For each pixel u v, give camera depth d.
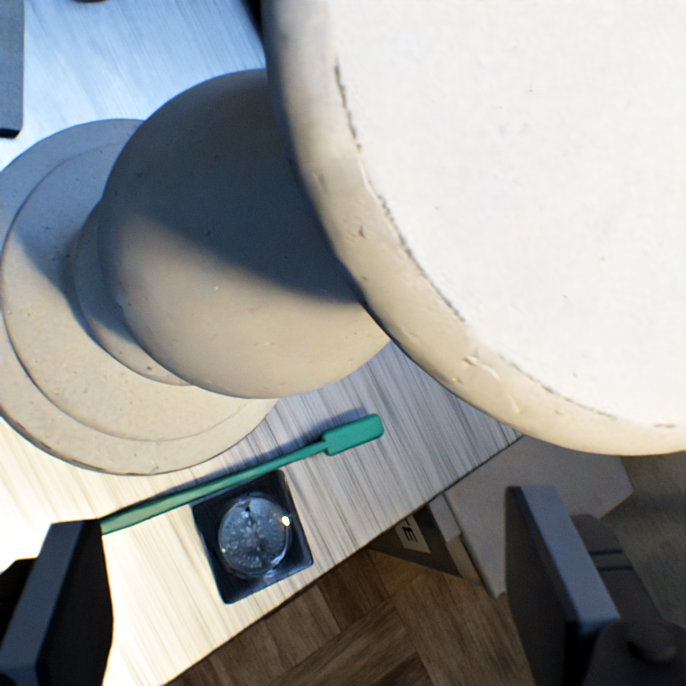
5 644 0.130
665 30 0.205
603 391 0.186
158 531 0.504
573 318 0.186
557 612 0.133
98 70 0.512
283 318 0.307
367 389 0.564
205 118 0.315
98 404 0.456
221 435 0.497
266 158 0.285
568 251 0.189
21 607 0.137
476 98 0.183
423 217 0.172
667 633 0.121
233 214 0.295
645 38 0.203
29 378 0.455
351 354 0.333
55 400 0.454
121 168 0.340
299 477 0.540
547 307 0.183
